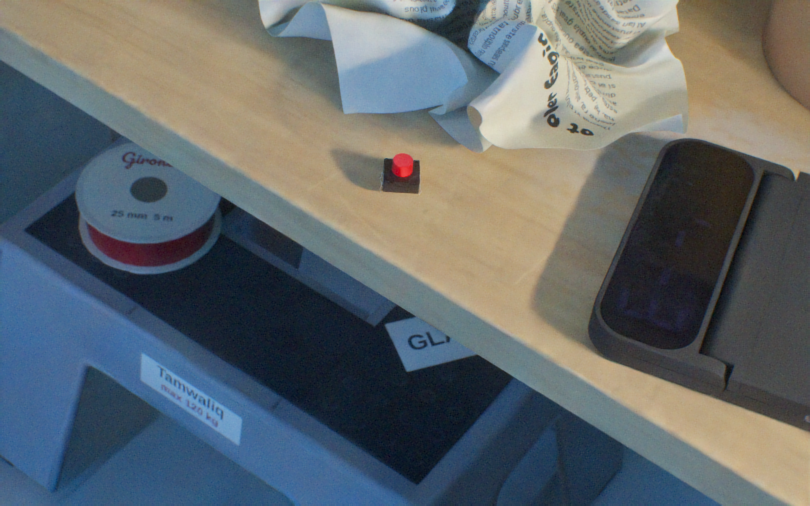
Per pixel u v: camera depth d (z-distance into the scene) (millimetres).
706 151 520
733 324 465
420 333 817
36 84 1153
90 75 538
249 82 542
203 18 565
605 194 517
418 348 810
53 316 852
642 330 463
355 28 521
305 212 502
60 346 864
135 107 529
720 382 453
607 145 533
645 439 460
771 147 539
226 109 531
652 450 461
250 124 527
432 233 498
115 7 565
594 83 553
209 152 517
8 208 1203
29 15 558
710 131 543
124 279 829
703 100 555
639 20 530
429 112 537
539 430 838
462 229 500
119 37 554
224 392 787
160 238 816
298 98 538
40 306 855
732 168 516
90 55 545
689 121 546
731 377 451
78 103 551
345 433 770
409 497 748
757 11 594
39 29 553
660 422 452
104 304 817
